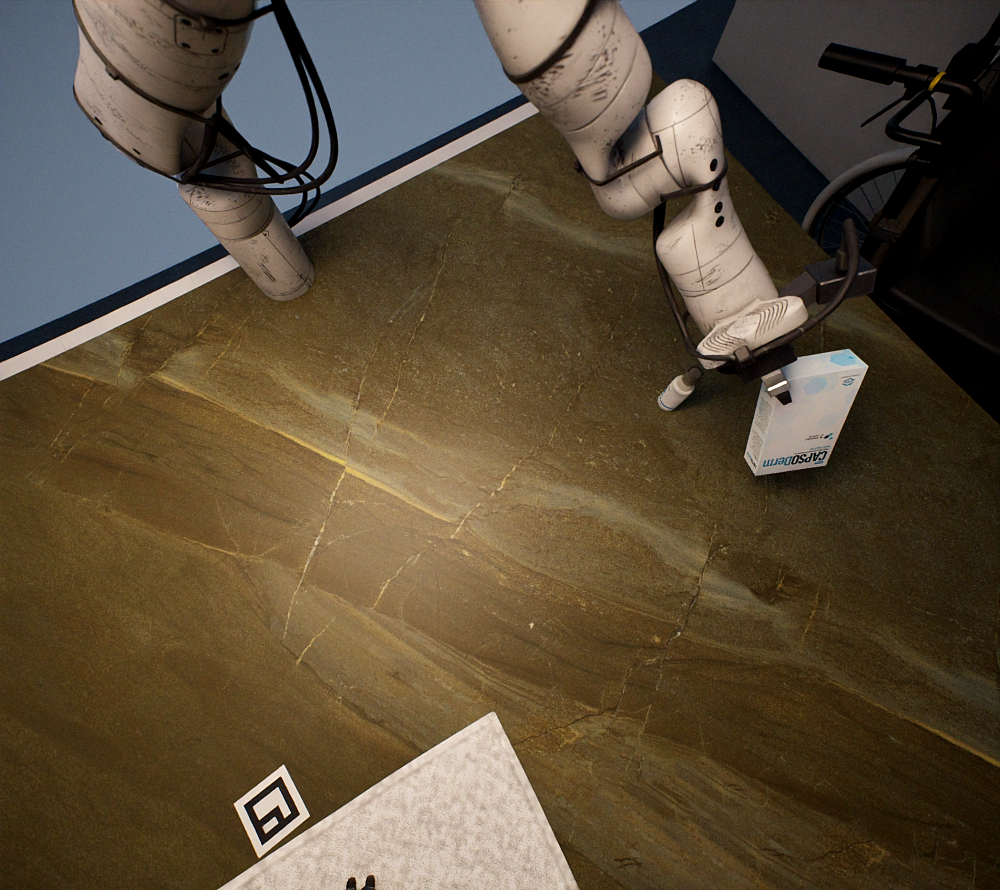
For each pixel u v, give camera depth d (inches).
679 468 27.31
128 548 26.03
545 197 32.00
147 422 27.84
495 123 33.71
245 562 25.86
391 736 23.77
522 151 32.96
